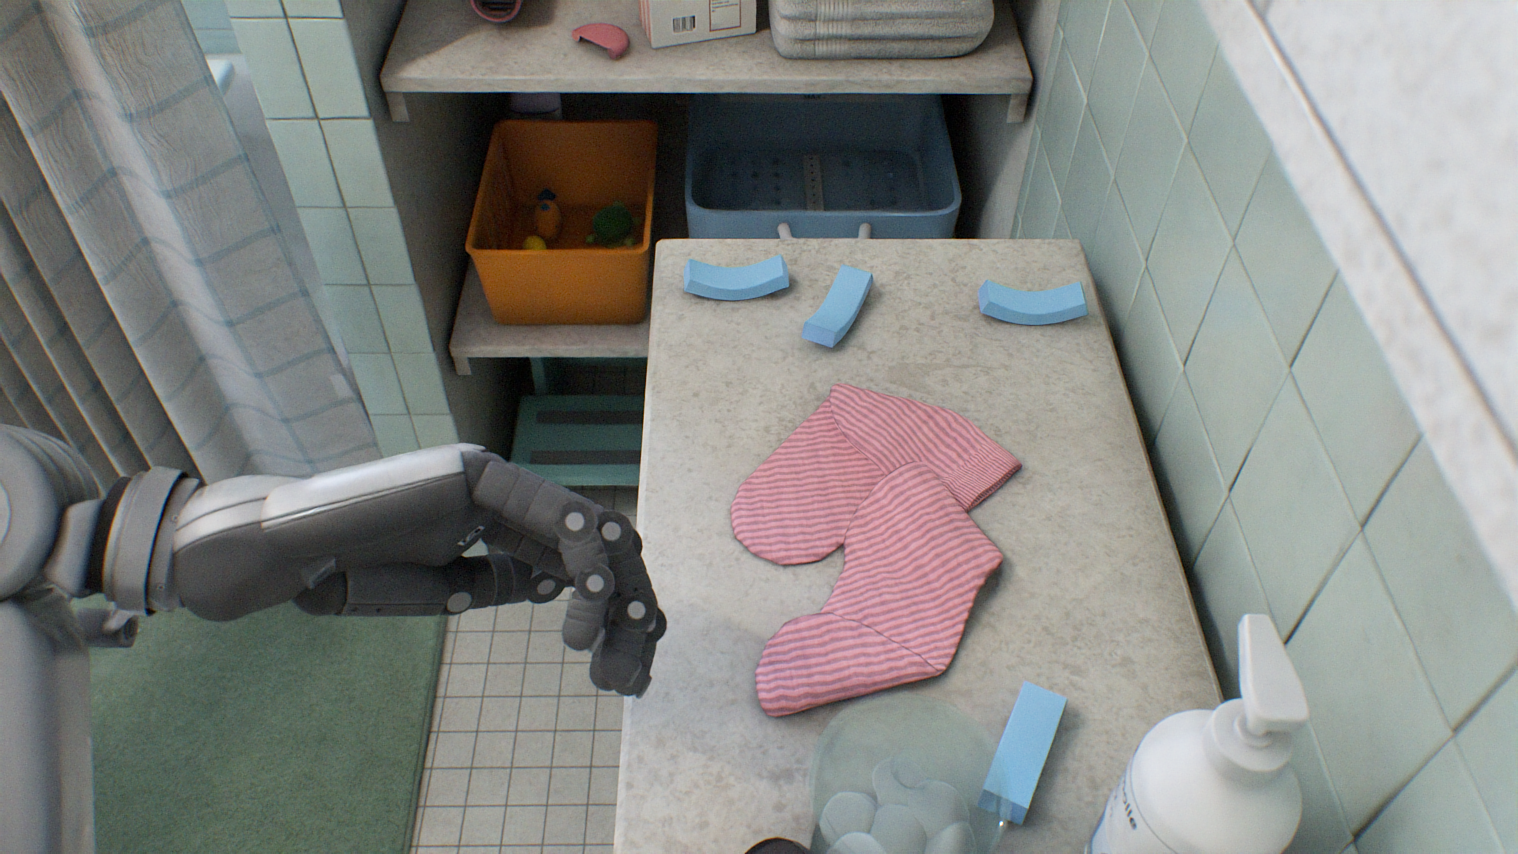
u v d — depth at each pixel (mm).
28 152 1196
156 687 1604
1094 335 885
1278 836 500
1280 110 304
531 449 1733
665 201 1670
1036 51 1218
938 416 807
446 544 561
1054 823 630
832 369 857
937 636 700
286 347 1408
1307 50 287
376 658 1639
